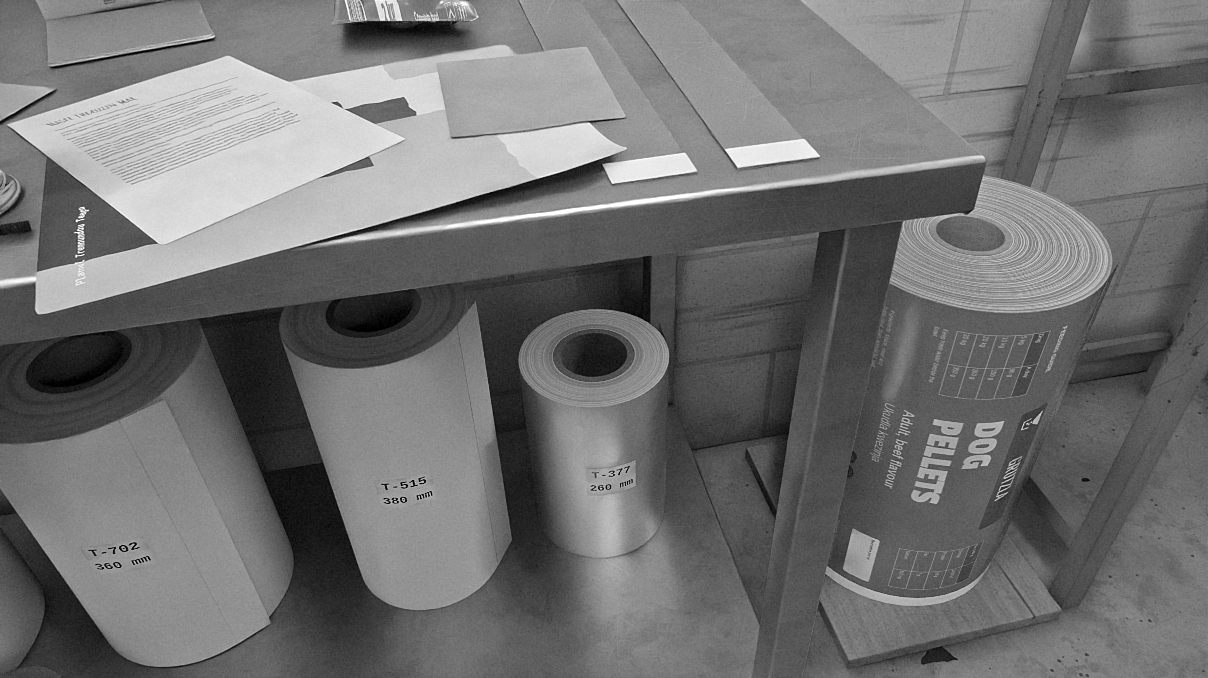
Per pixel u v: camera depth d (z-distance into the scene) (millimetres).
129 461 792
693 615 1009
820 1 1033
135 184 474
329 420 836
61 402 784
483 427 939
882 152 488
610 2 695
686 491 1154
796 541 718
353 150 500
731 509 1382
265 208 452
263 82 580
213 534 894
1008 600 1219
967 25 1094
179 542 871
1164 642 1188
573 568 1063
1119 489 1075
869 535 1152
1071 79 1123
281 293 441
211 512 879
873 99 543
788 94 552
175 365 822
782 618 789
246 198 459
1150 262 1434
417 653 979
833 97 547
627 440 953
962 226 1040
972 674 1157
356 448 850
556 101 547
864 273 551
